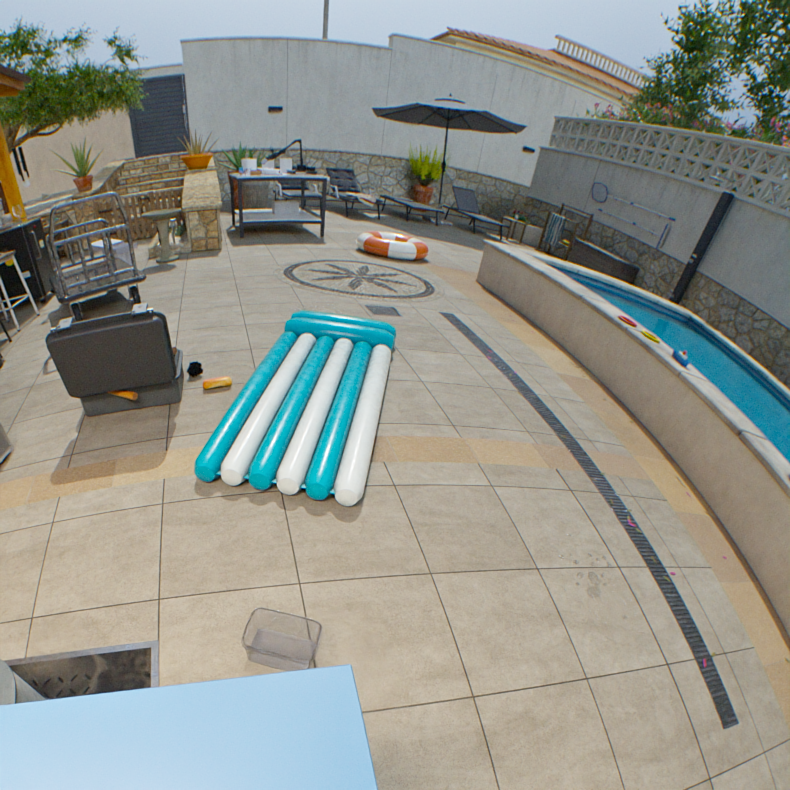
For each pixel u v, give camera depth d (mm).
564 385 2122
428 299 2715
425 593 1338
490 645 1255
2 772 343
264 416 1611
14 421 1879
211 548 1420
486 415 1849
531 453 1719
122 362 1498
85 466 1649
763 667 1217
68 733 361
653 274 3502
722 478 1540
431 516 1495
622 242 3696
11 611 1321
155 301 2645
